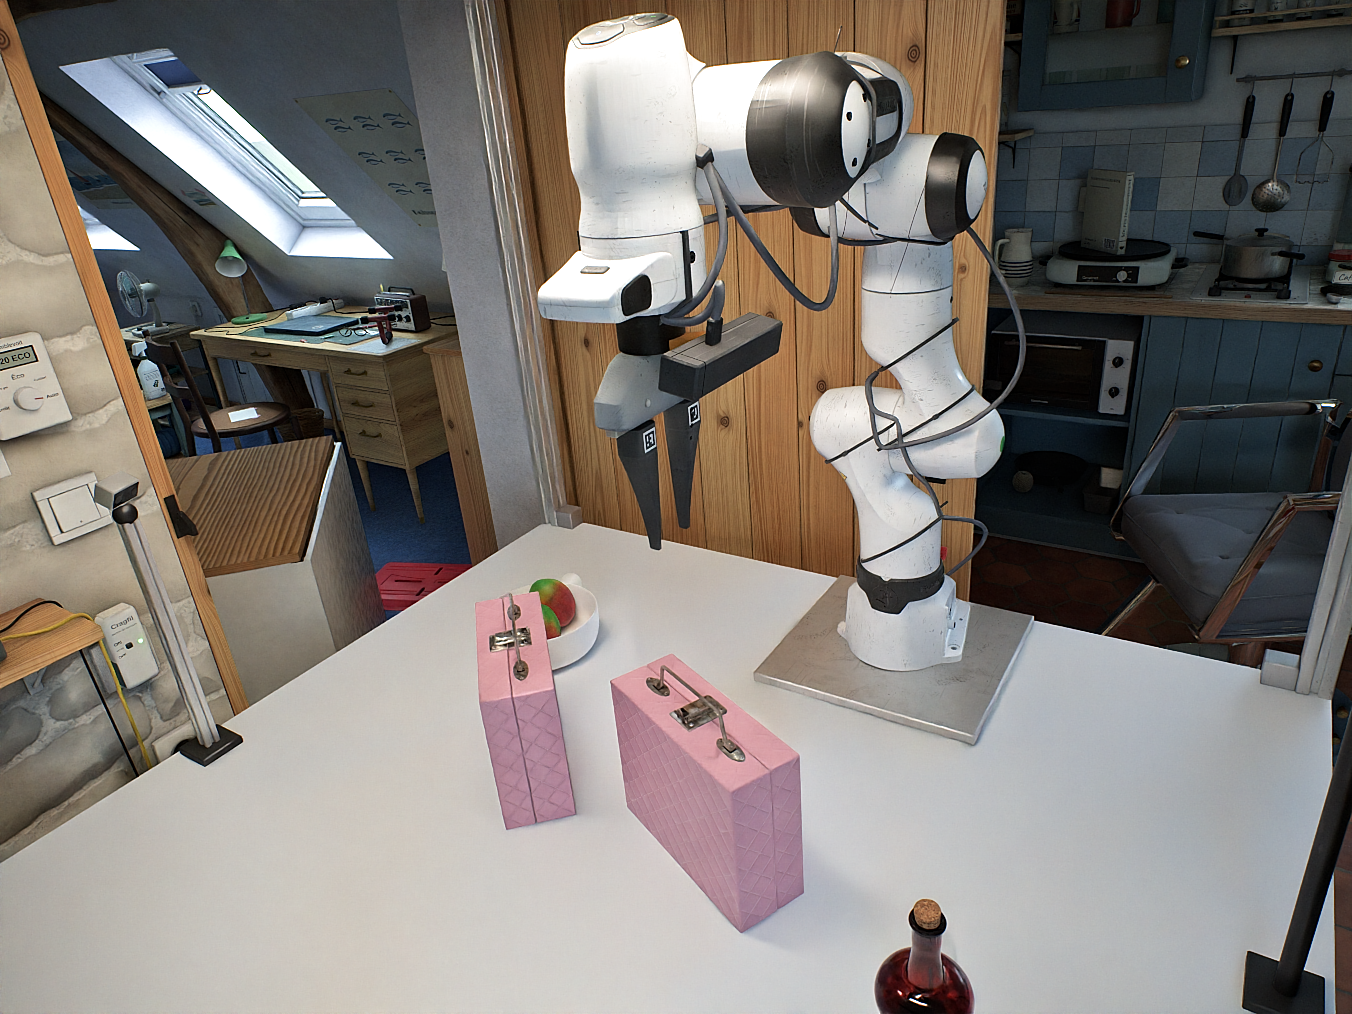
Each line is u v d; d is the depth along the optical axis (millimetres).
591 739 1218
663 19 570
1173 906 909
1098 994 830
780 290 1760
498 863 1031
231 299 4356
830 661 1311
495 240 2183
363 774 1190
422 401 3707
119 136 3700
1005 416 3516
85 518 1299
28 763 1302
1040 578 3043
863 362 1732
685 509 746
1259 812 1011
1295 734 1119
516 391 2348
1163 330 2711
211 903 1011
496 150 1537
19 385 1193
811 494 1912
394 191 3310
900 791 1084
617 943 921
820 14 1521
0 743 1267
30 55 3335
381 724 1284
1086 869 959
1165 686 1223
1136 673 1254
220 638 1519
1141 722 1162
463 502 2860
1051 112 3155
